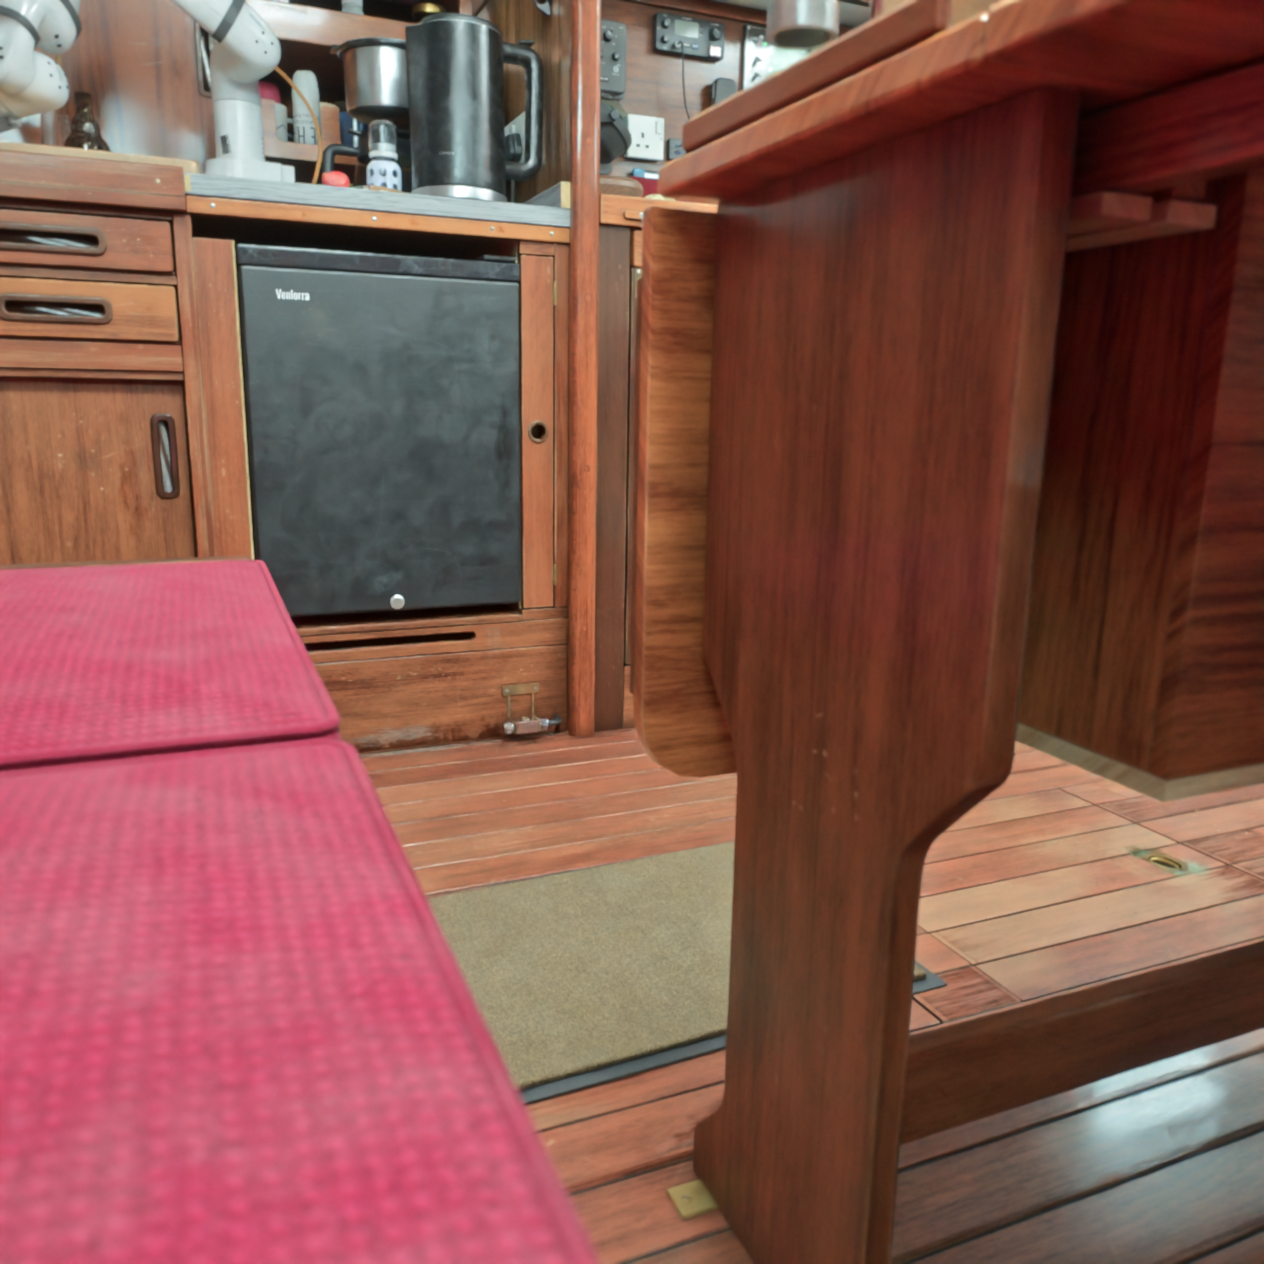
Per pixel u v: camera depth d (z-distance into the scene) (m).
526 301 1.701
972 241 0.459
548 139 1.769
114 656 0.571
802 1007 0.641
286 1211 0.191
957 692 0.489
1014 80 0.412
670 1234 0.751
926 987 1.071
